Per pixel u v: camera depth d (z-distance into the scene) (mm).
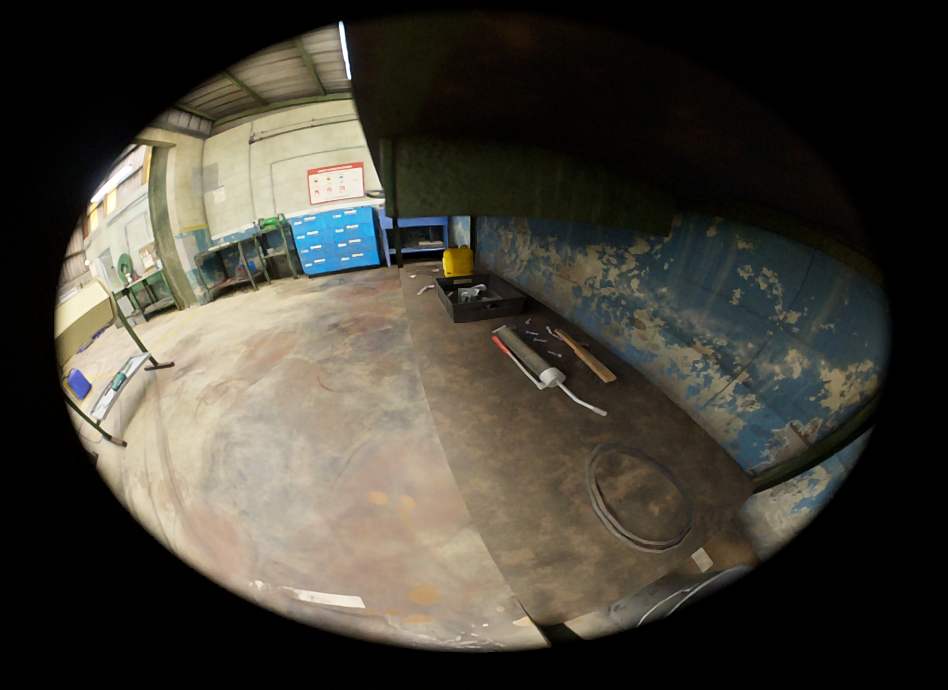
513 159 236
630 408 522
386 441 619
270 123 963
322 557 201
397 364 977
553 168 256
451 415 530
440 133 189
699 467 303
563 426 491
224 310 1576
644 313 632
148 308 1347
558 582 124
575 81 53
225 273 2093
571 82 56
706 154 102
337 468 501
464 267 1453
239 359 926
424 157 209
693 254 418
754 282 281
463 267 1451
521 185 267
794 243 150
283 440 553
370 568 206
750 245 260
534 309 1085
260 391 744
